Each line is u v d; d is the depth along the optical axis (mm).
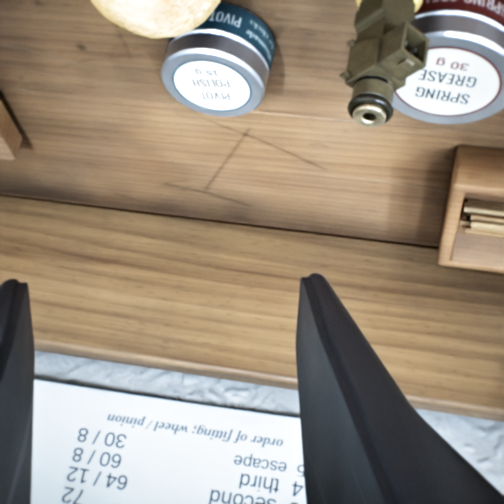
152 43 371
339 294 474
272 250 490
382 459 82
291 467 455
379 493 80
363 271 479
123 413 477
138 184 484
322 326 102
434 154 405
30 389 109
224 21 333
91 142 453
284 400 476
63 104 426
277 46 358
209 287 483
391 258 481
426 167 415
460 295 467
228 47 329
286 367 458
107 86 406
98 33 372
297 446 460
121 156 460
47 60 396
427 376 448
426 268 476
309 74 370
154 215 508
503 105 323
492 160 388
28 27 377
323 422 100
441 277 472
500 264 445
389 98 255
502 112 368
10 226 514
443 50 302
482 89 317
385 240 487
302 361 112
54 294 490
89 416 478
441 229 450
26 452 105
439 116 336
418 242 482
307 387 109
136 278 490
